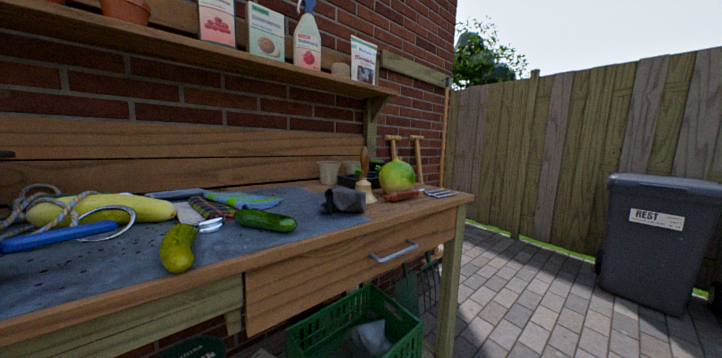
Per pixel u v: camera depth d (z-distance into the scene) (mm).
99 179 576
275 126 877
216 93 743
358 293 960
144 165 626
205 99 726
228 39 627
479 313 1378
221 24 612
